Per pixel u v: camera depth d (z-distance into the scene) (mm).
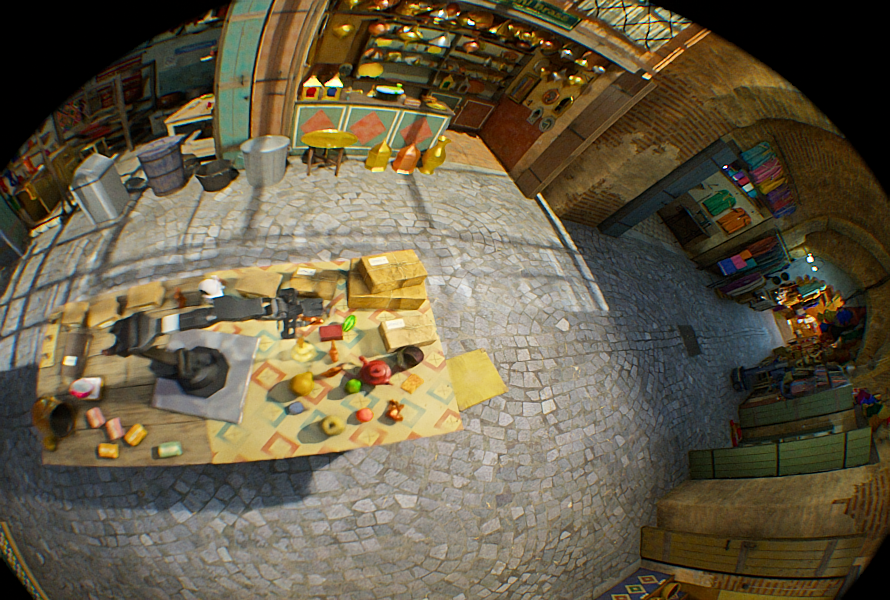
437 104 1974
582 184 2541
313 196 2081
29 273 852
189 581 965
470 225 2501
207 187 1688
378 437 972
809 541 525
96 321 644
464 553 1632
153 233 1519
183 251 1594
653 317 3088
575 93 1635
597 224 3226
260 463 1448
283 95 1185
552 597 1671
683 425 2748
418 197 2428
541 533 1835
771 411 2892
